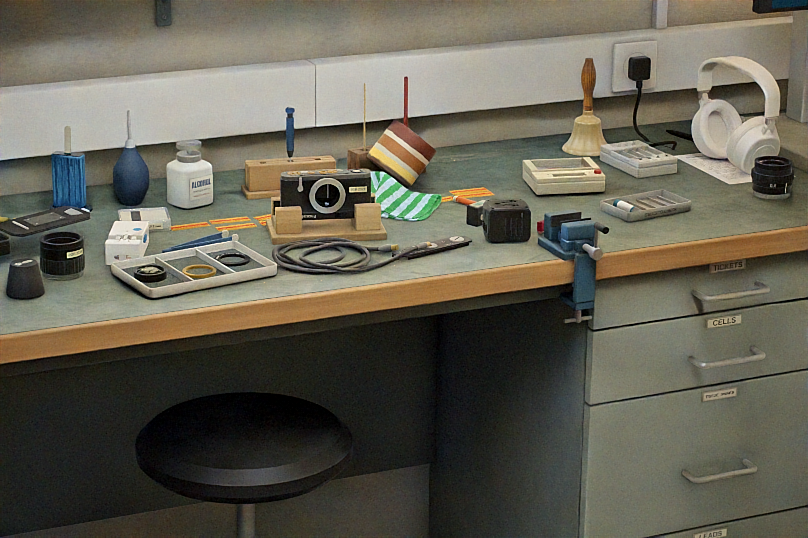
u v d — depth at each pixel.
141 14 3.297
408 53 3.474
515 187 3.359
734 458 3.279
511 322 3.346
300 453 3.101
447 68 3.490
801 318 3.248
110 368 3.394
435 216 3.210
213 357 3.463
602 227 2.952
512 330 3.346
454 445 3.619
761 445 3.293
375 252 3.044
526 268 2.991
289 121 3.279
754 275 3.186
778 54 3.750
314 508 3.702
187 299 2.848
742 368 3.231
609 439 3.170
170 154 3.388
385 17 3.468
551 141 3.621
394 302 2.921
